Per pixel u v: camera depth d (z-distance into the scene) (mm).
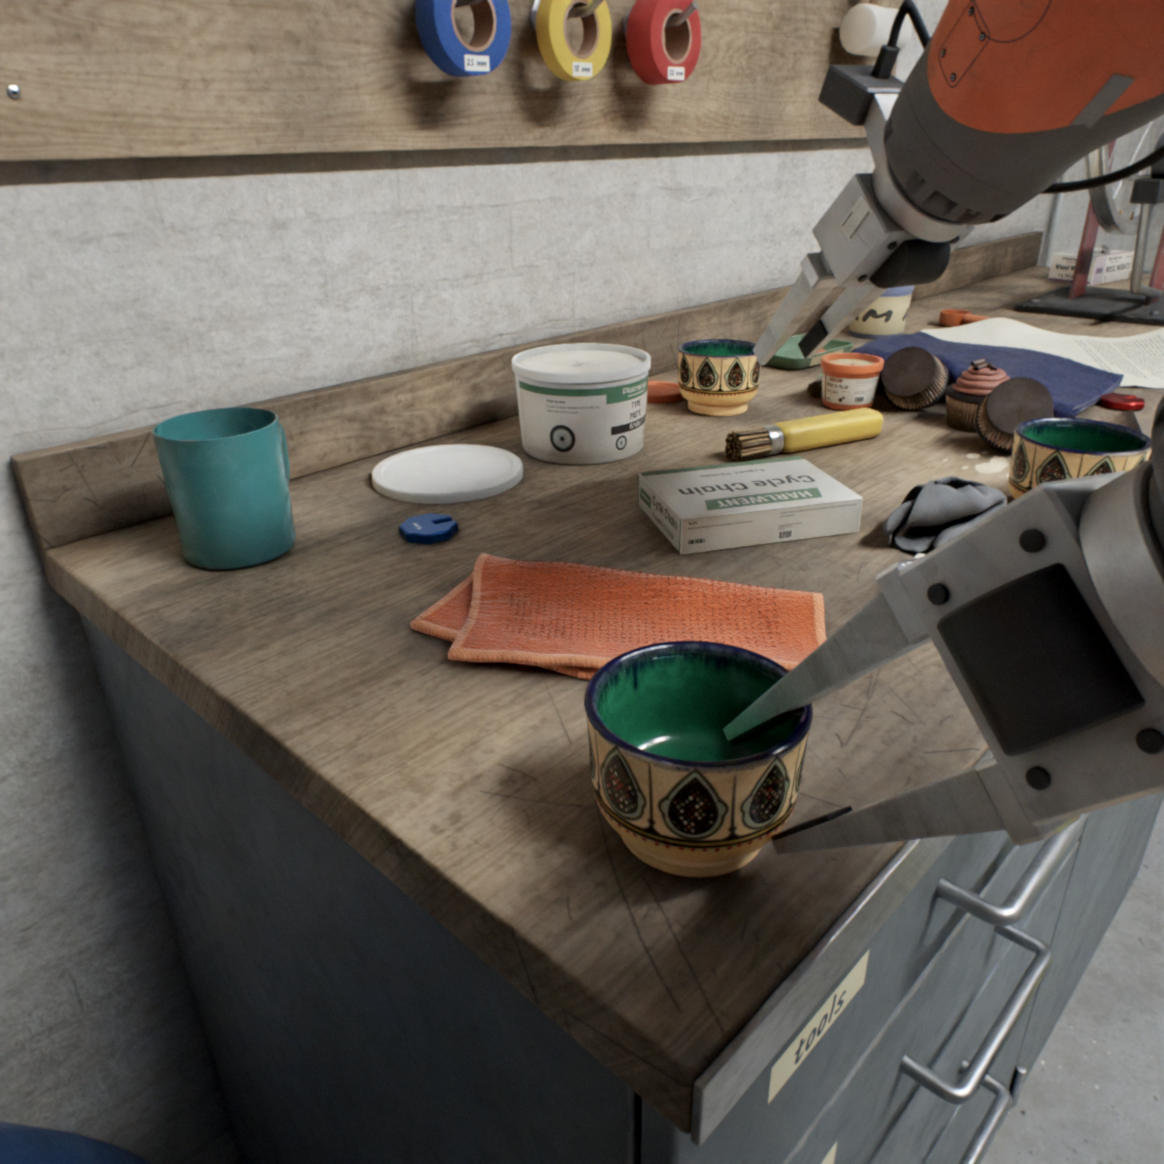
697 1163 350
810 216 1299
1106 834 977
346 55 719
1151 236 2599
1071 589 221
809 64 1161
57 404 659
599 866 364
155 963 860
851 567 611
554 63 814
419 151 813
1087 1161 1124
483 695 478
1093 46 406
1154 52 404
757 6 1056
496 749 435
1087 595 220
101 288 658
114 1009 842
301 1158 771
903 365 929
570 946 328
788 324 650
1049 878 779
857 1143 540
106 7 593
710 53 1022
